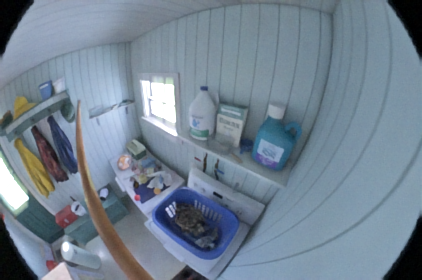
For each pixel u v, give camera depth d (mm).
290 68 439
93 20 287
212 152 638
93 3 153
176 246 646
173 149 1319
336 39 211
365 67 88
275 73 491
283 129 467
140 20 536
